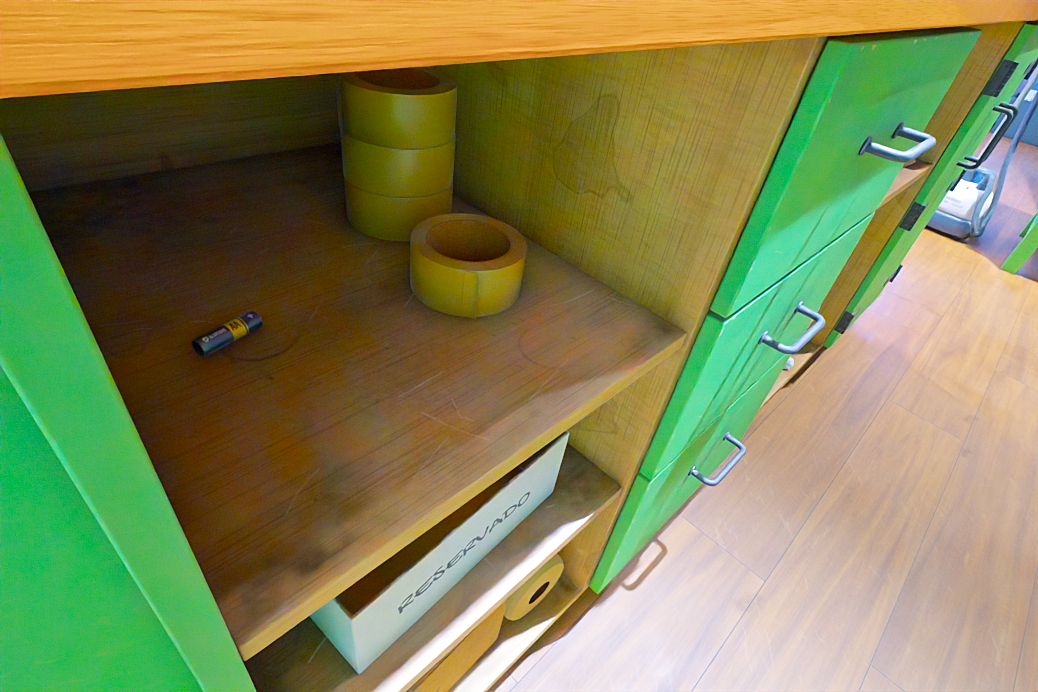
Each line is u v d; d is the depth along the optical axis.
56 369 0.133
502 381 0.426
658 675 0.852
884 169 0.652
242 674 0.267
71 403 0.140
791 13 0.232
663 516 0.877
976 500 1.232
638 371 0.467
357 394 0.394
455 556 0.504
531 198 0.586
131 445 0.158
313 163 0.685
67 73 0.080
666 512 0.877
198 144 0.629
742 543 1.059
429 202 0.555
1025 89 2.197
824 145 0.424
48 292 0.123
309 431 0.363
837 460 1.268
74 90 0.082
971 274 2.174
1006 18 0.606
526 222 0.605
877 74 0.425
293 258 0.517
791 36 0.245
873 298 1.572
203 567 0.285
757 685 0.861
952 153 1.093
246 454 0.342
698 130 0.432
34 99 0.511
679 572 0.993
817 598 0.991
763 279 0.513
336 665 0.472
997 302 2.014
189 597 0.210
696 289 0.488
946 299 1.976
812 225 0.539
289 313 0.454
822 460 1.262
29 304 0.122
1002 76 1.001
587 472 0.672
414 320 0.469
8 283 0.117
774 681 0.869
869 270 1.287
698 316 0.497
